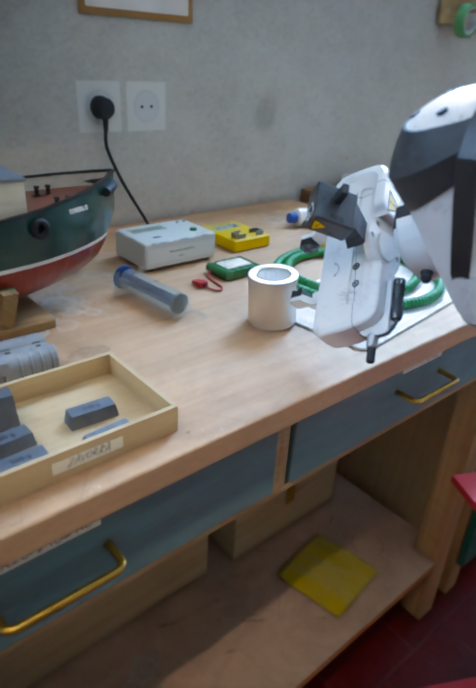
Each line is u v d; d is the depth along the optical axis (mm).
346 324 546
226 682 932
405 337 688
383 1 1254
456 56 1500
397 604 1292
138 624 1014
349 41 1235
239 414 525
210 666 954
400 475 1330
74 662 948
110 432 448
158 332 664
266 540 1200
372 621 1056
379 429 758
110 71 924
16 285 603
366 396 698
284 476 657
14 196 581
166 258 843
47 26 840
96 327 667
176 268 857
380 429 760
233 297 770
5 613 452
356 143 1382
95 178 708
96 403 499
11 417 477
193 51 1005
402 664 1168
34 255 602
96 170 702
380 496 1400
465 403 1013
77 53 881
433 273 528
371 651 1188
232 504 601
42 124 888
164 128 1028
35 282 622
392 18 1292
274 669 955
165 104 1010
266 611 1051
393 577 1135
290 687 931
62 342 630
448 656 1190
